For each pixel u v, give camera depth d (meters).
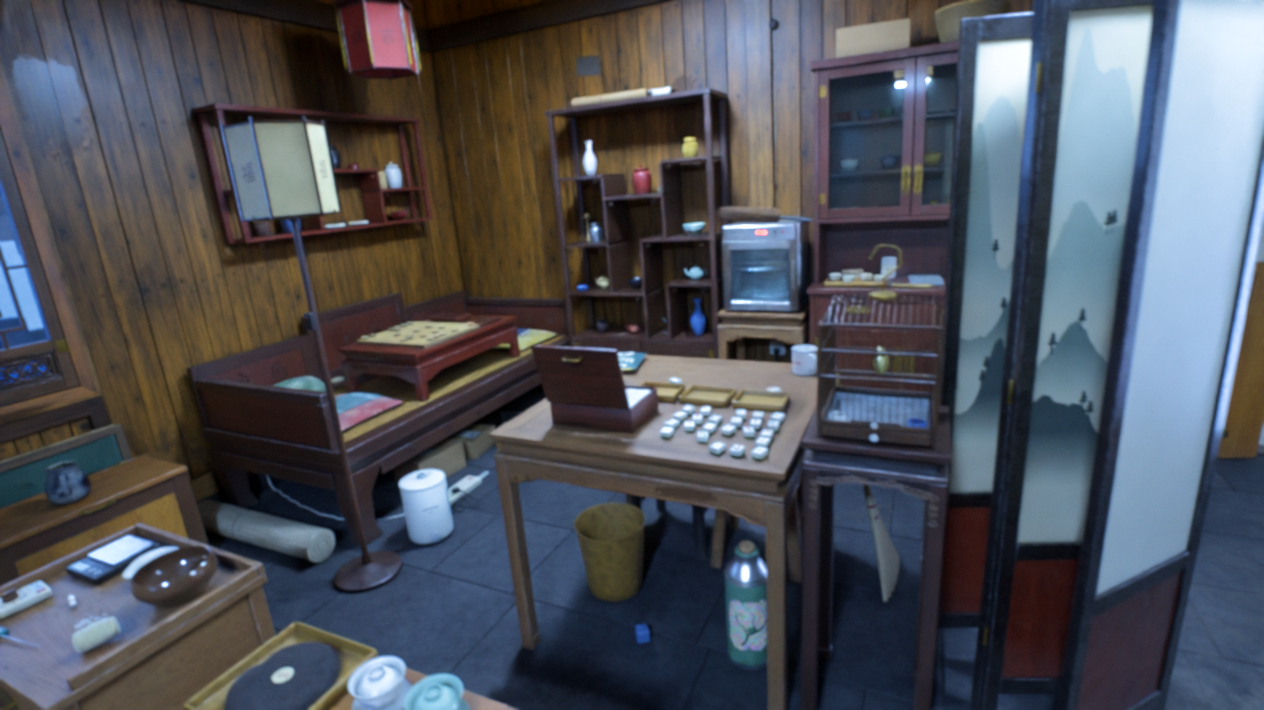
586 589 2.259
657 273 3.774
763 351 3.726
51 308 2.399
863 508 2.648
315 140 2.014
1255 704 1.566
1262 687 1.613
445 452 3.225
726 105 3.454
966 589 1.763
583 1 3.615
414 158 4.125
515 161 4.146
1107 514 1.183
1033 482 1.402
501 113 4.093
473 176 4.327
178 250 2.834
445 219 4.420
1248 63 1.067
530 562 2.449
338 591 2.351
